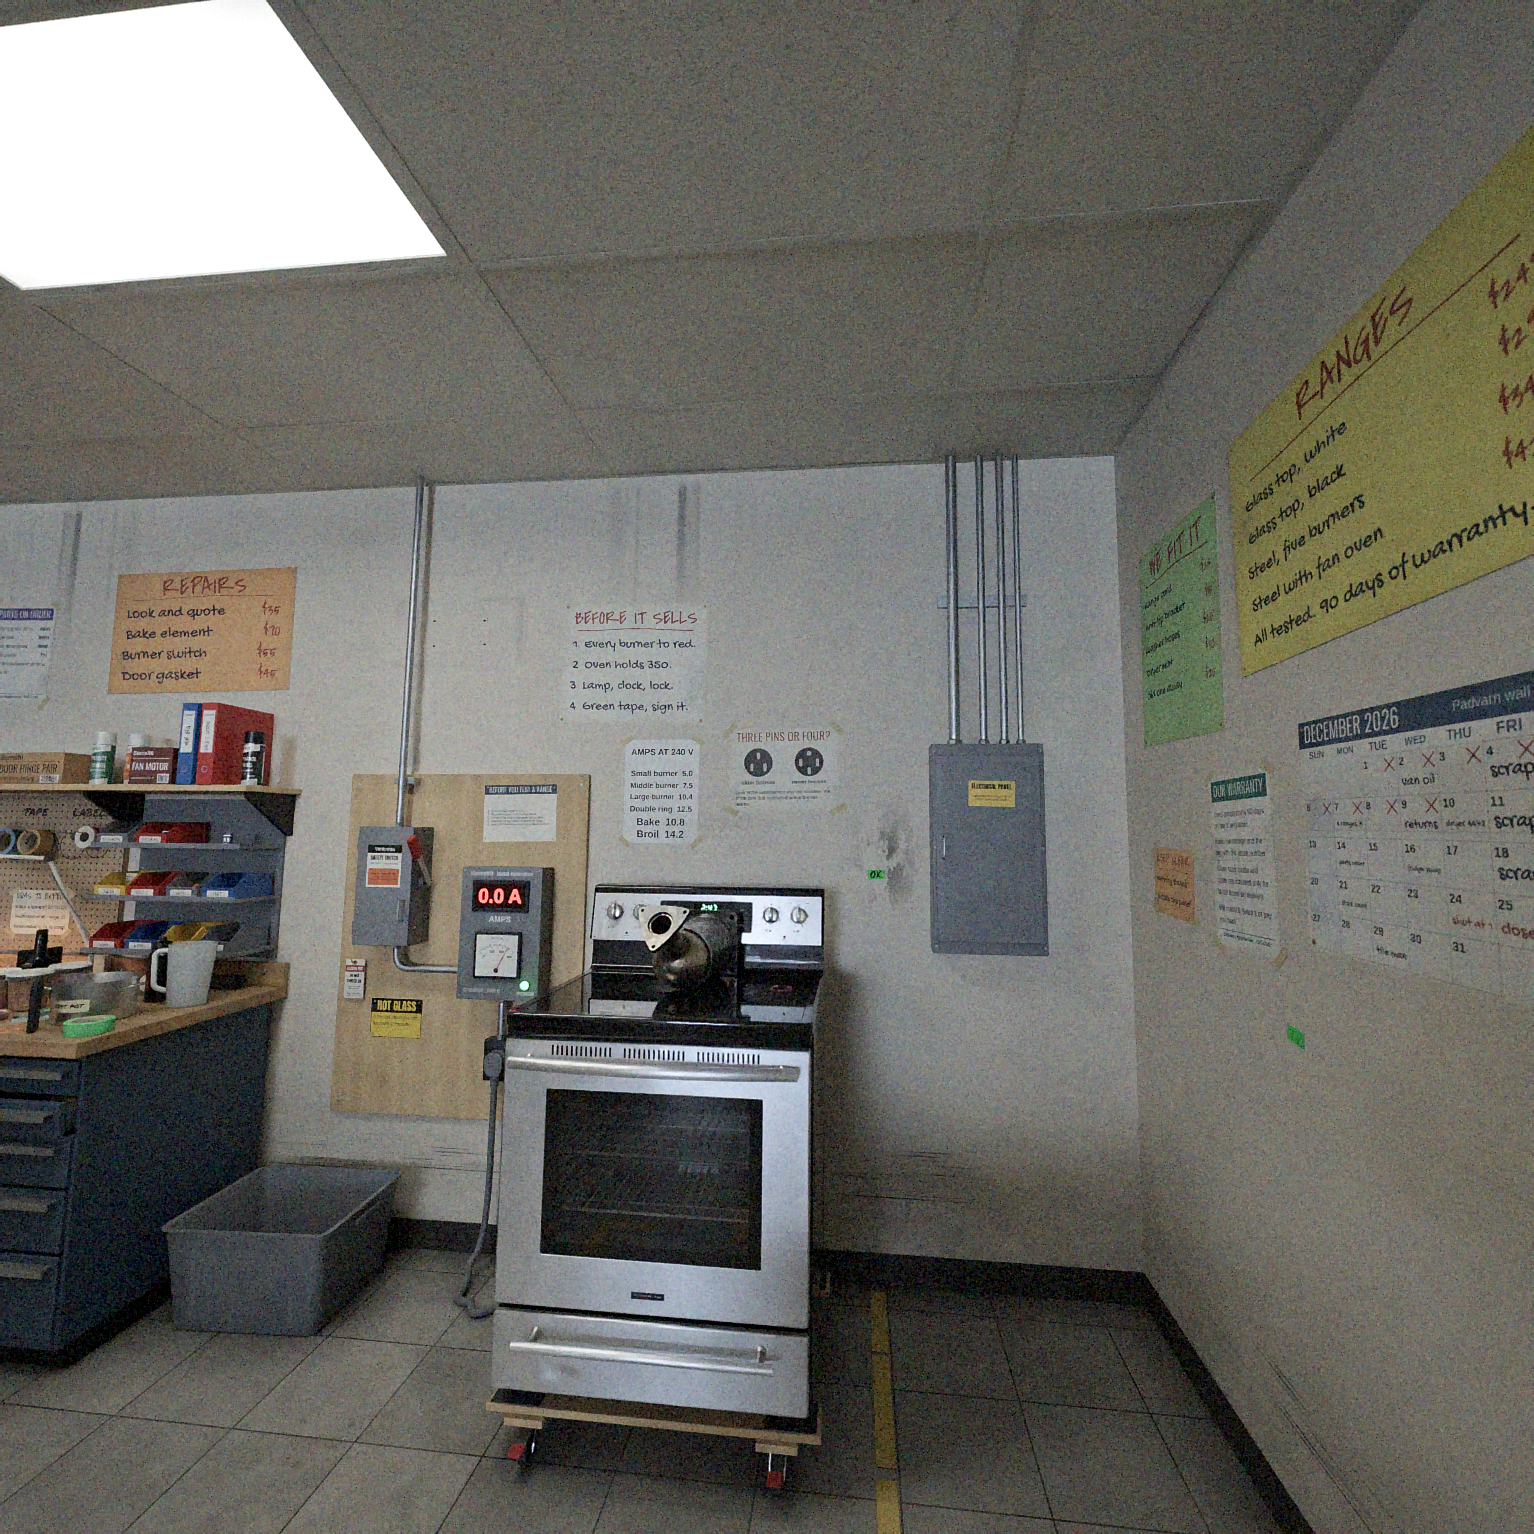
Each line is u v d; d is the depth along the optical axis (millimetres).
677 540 2714
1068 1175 2352
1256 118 1356
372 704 2784
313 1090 2658
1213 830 1851
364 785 2735
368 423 2410
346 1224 2214
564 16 1199
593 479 2776
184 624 2903
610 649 2699
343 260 1730
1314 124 1367
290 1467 1680
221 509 2942
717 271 1743
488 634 2760
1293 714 1514
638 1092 1705
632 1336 1652
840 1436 1782
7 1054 1986
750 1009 1808
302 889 2741
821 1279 2082
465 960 2525
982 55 1252
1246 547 1686
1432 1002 1149
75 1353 1999
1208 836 1879
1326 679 1407
